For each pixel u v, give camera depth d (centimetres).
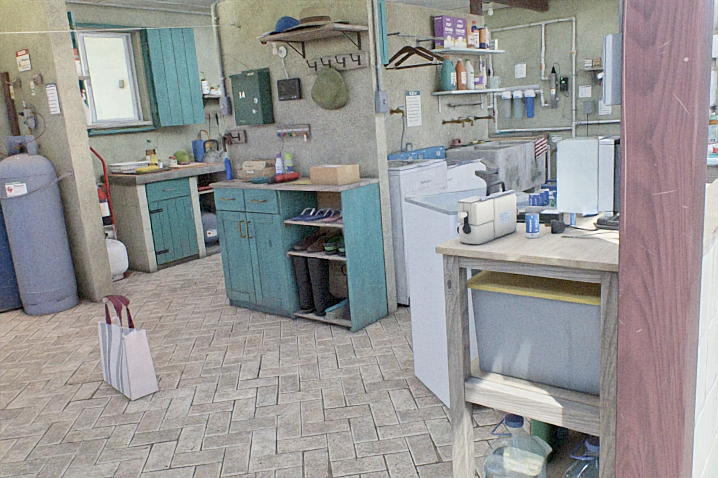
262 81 384.5
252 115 391.9
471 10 566.2
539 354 146.4
